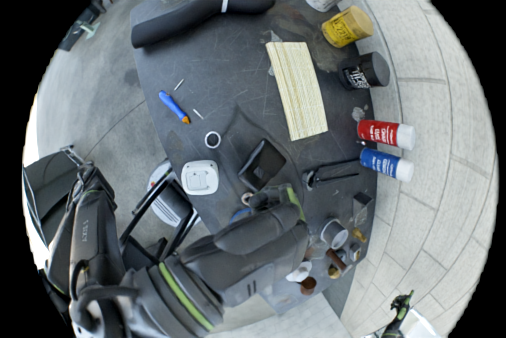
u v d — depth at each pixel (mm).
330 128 385
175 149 294
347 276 1126
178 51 223
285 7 235
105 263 58
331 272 599
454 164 146
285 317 2272
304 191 423
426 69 134
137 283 51
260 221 98
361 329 970
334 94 355
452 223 161
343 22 200
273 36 265
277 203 164
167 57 220
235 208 378
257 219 99
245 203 375
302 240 110
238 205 378
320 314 2061
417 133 270
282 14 243
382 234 578
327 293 2048
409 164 270
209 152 319
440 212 223
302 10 245
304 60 296
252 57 275
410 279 367
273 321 2265
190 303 58
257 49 270
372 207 580
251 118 321
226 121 309
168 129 276
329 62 320
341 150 419
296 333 1880
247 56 271
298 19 256
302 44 278
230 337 2082
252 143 340
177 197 848
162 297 52
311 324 1945
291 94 319
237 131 322
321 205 461
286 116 335
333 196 466
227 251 85
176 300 55
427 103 189
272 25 253
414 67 172
